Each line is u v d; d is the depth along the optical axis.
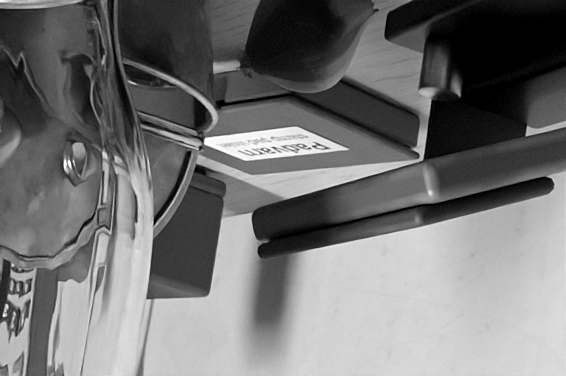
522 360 0.675
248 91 0.621
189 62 0.527
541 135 0.368
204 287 0.803
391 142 0.631
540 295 0.674
